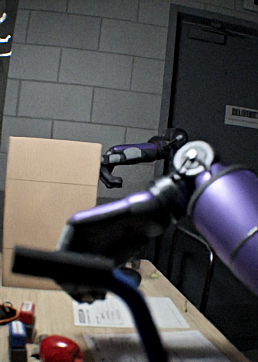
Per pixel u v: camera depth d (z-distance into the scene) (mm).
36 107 2311
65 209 1181
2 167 2300
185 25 2624
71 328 955
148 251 2527
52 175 1167
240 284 2898
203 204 692
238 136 2780
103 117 2401
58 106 2338
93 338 910
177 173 764
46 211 1172
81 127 2379
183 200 763
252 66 2757
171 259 2339
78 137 2380
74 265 465
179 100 2664
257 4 2494
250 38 2735
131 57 2402
